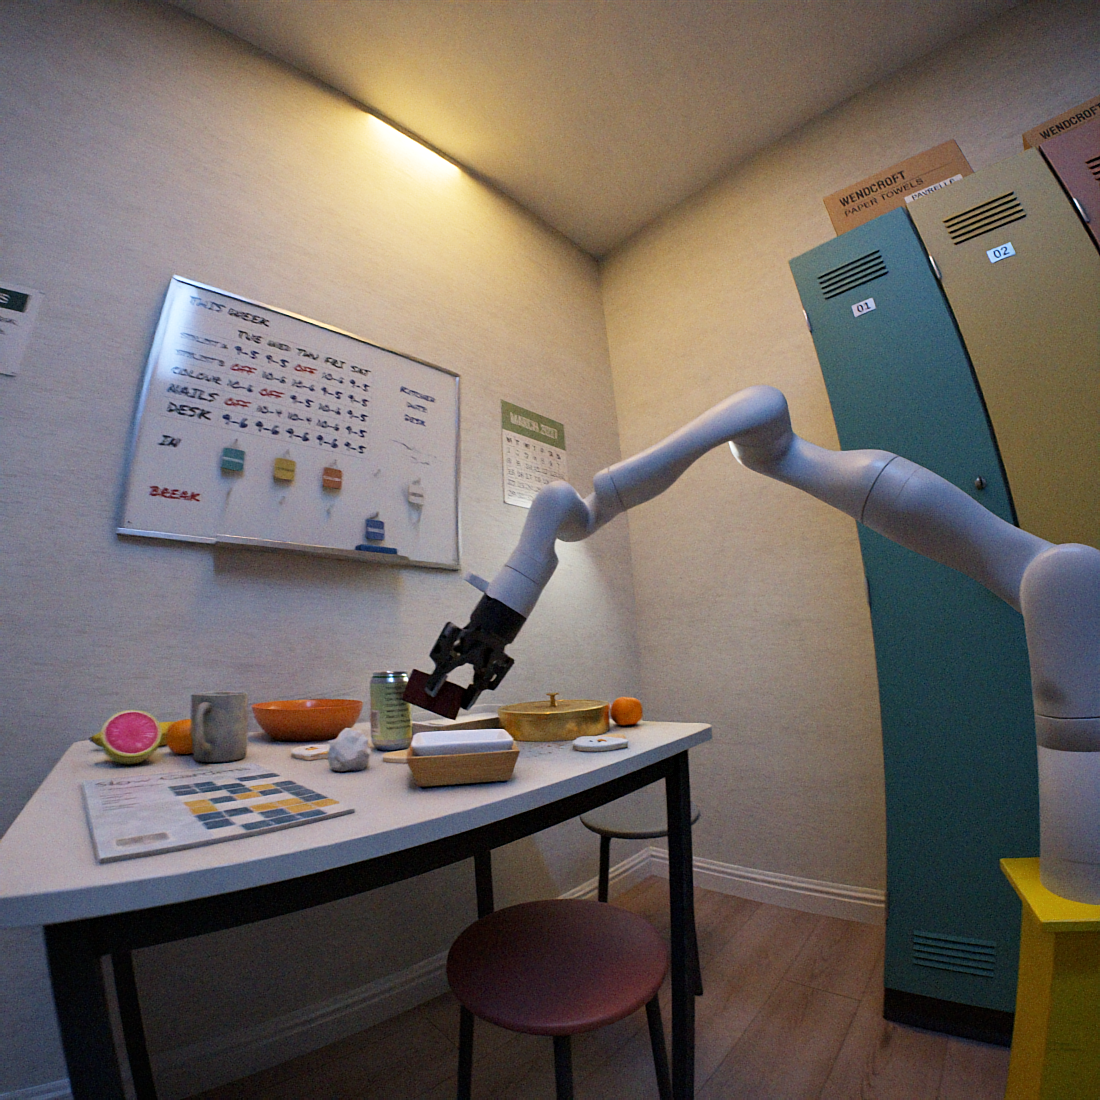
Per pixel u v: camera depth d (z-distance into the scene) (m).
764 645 1.469
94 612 0.719
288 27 1.036
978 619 0.729
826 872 1.214
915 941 0.704
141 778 0.445
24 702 0.611
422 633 1.206
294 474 1.015
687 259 1.803
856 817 1.183
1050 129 0.674
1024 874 0.341
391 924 0.981
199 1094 0.601
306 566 1.029
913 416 0.840
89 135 0.749
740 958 1.057
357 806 0.421
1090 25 0.708
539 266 1.848
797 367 1.452
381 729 0.696
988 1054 0.556
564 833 1.405
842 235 0.949
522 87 1.338
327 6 1.001
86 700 0.683
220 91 0.983
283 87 1.125
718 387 1.671
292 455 1.033
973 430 0.753
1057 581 0.327
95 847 0.260
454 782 0.494
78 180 0.737
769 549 1.489
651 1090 0.674
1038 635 0.341
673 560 1.757
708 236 1.731
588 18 1.110
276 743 0.742
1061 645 0.322
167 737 0.597
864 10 0.988
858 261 0.923
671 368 1.831
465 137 1.518
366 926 0.941
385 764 0.606
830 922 1.137
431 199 1.489
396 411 1.250
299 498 1.030
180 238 0.900
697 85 1.321
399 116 1.404
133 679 0.747
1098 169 0.549
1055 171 0.609
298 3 0.975
